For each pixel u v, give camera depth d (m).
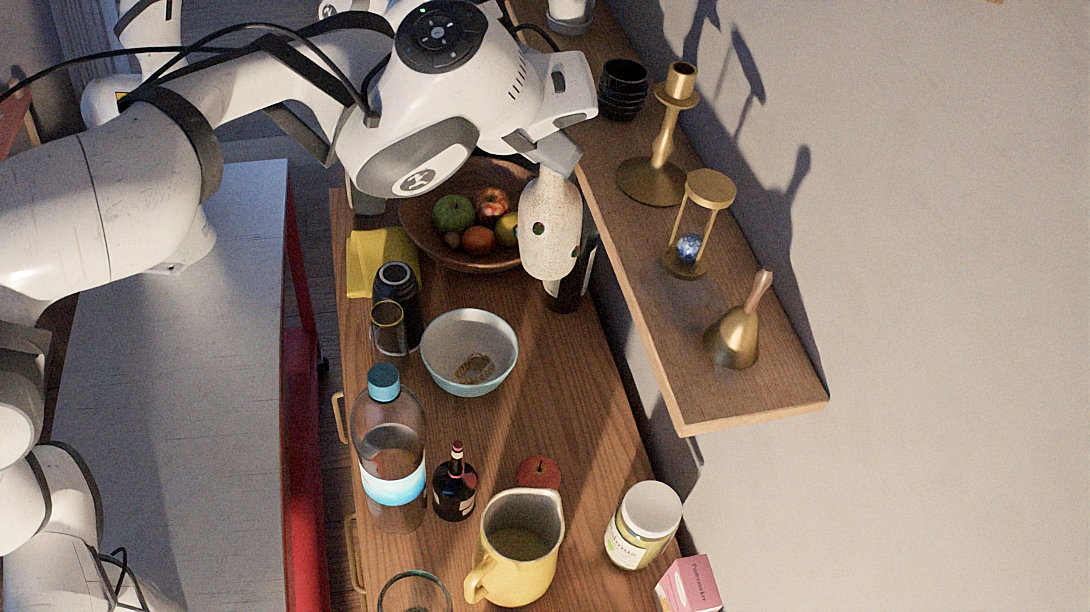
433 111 0.569
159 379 1.203
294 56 0.579
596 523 1.059
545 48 1.038
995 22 0.426
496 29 0.553
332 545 1.854
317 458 1.786
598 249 1.352
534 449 1.128
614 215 0.824
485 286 1.326
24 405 0.422
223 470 1.113
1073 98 0.374
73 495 0.668
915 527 0.574
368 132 0.578
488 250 1.339
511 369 1.218
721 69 0.828
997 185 0.455
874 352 0.621
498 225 1.345
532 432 1.147
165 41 1.092
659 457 1.163
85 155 0.434
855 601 0.665
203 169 0.508
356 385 1.166
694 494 1.041
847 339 0.659
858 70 0.589
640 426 1.235
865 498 0.646
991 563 0.481
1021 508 0.451
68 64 0.536
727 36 0.801
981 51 0.446
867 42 0.570
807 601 0.755
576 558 1.022
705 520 1.011
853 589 0.668
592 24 1.101
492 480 1.087
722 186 0.704
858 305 0.638
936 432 0.545
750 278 0.784
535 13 1.105
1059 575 0.412
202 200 0.536
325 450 2.029
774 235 0.767
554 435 1.147
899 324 0.583
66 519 0.653
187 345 1.255
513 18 1.106
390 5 0.871
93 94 1.102
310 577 1.578
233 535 1.047
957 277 0.508
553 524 0.913
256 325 1.300
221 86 0.546
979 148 0.467
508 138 0.655
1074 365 0.401
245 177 1.545
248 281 1.363
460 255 1.346
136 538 1.017
